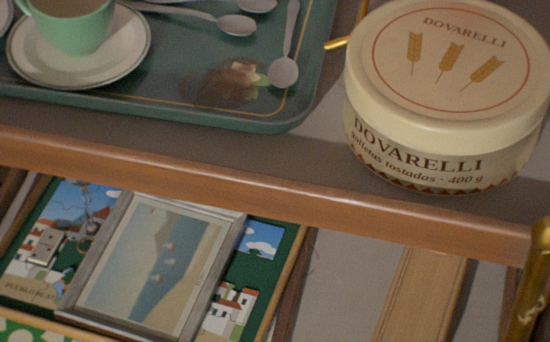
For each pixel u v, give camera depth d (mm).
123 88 823
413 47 757
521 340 758
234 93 818
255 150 783
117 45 846
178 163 743
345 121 781
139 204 1256
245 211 757
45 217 1264
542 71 741
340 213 733
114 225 1232
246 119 774
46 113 808
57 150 760
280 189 731
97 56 837
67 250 1234
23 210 1264
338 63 849
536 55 752
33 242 1238
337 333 1185
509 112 712
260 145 787
